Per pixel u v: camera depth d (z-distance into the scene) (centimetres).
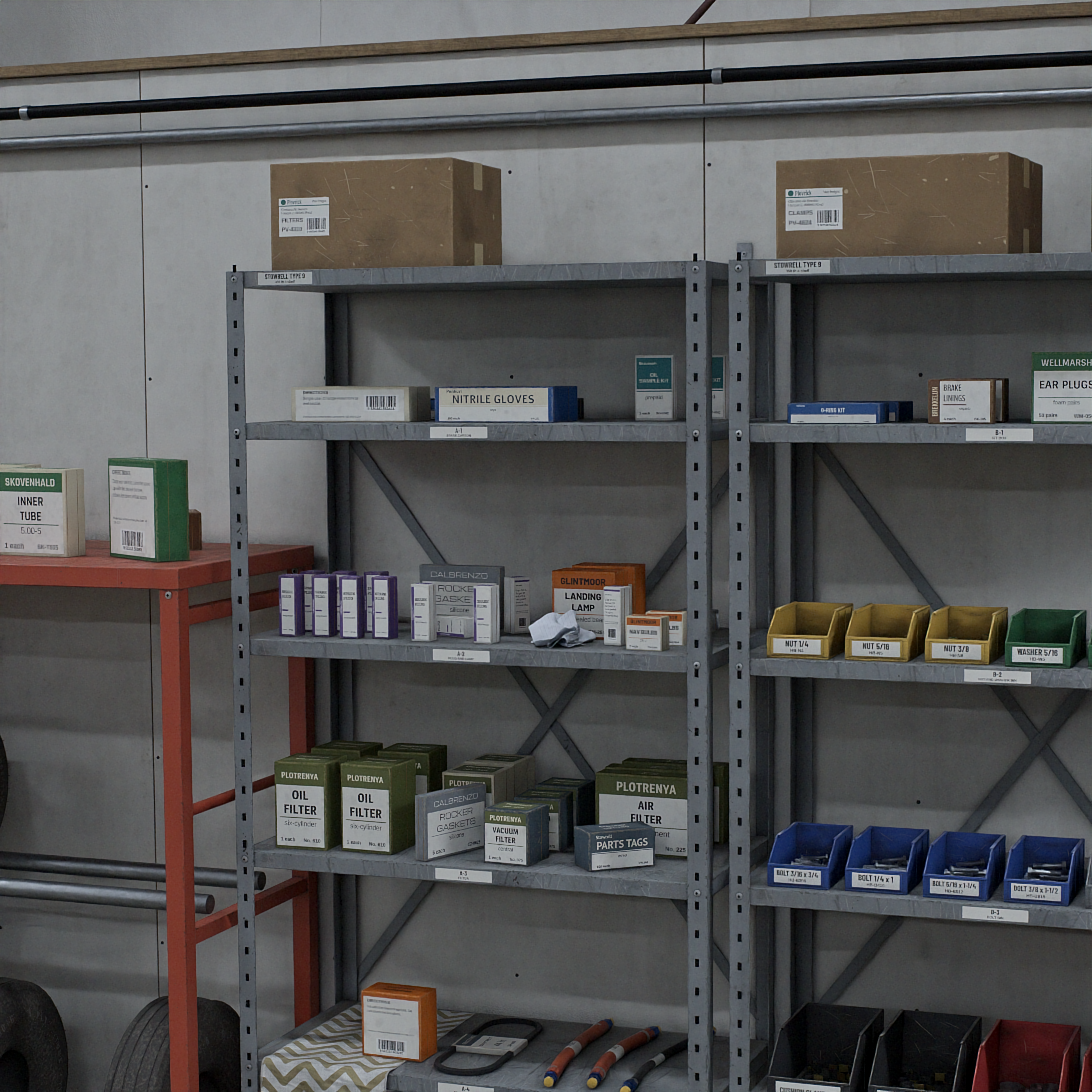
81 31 587.5
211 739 496.0
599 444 460.7
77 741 507.8
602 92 455.0
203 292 488.7
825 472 445.3
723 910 459.0
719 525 453.4
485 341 467.4
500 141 463.1
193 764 498.0
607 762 465.1
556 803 439.1
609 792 437.6
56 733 509.5
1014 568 434.1
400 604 478.3
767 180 444.9
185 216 488.8
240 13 573.0
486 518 470.2
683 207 451.0
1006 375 431.9
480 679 473.3
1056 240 426.9
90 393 500.1
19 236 503.3
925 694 441.7
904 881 401.9
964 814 440.9
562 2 543.7
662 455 456.3
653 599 459.2
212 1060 469.0
